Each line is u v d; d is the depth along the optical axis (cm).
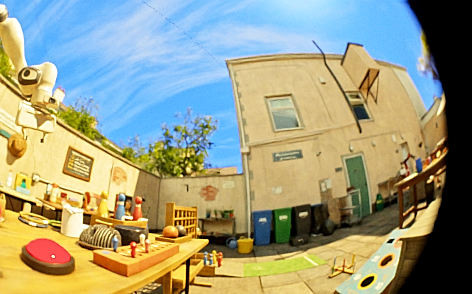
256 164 445.5
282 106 497.0
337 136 378.0
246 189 424.7
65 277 15.0
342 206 292.6
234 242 314.6
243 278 140.3
